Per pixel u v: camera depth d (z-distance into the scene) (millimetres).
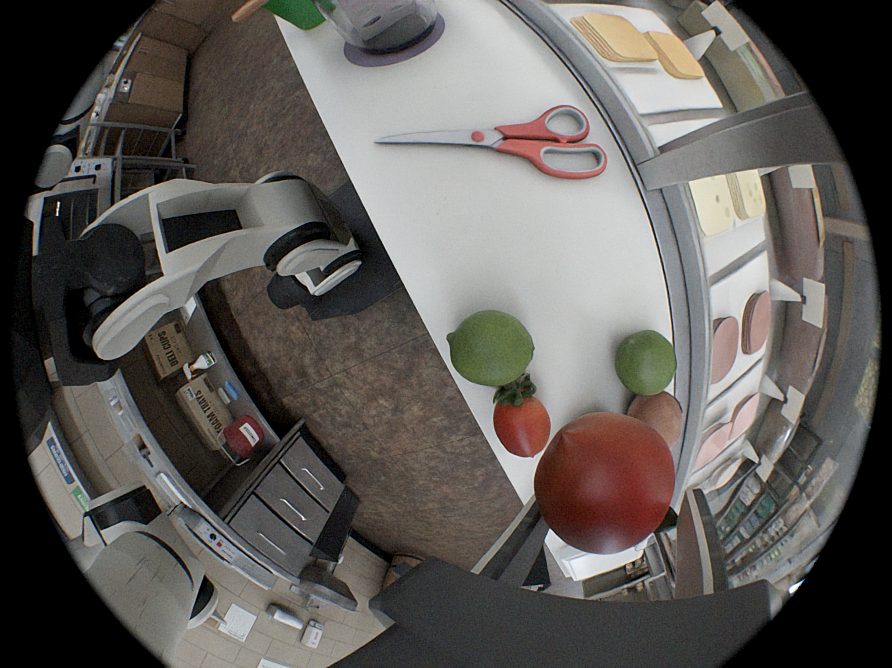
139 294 123
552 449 72
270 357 1266
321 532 1135
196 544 585
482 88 156
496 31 125
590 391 238
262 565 679
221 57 549
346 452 1424
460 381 252
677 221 156
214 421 1014
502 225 199
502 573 51
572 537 54
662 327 203
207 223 233
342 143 188
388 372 1172
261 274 1099
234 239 237
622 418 66
